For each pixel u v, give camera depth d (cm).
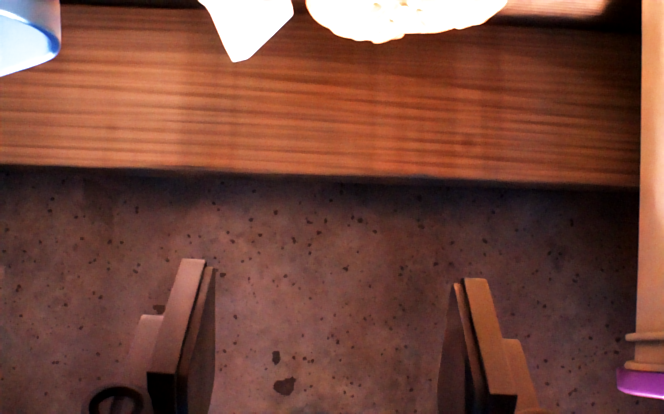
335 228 43.4
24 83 40.6
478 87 42.8
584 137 42.9
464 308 17.1
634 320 44.1
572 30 43.9
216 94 41.5
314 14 35.6
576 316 43.8
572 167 42.6
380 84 42.3
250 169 41.1
